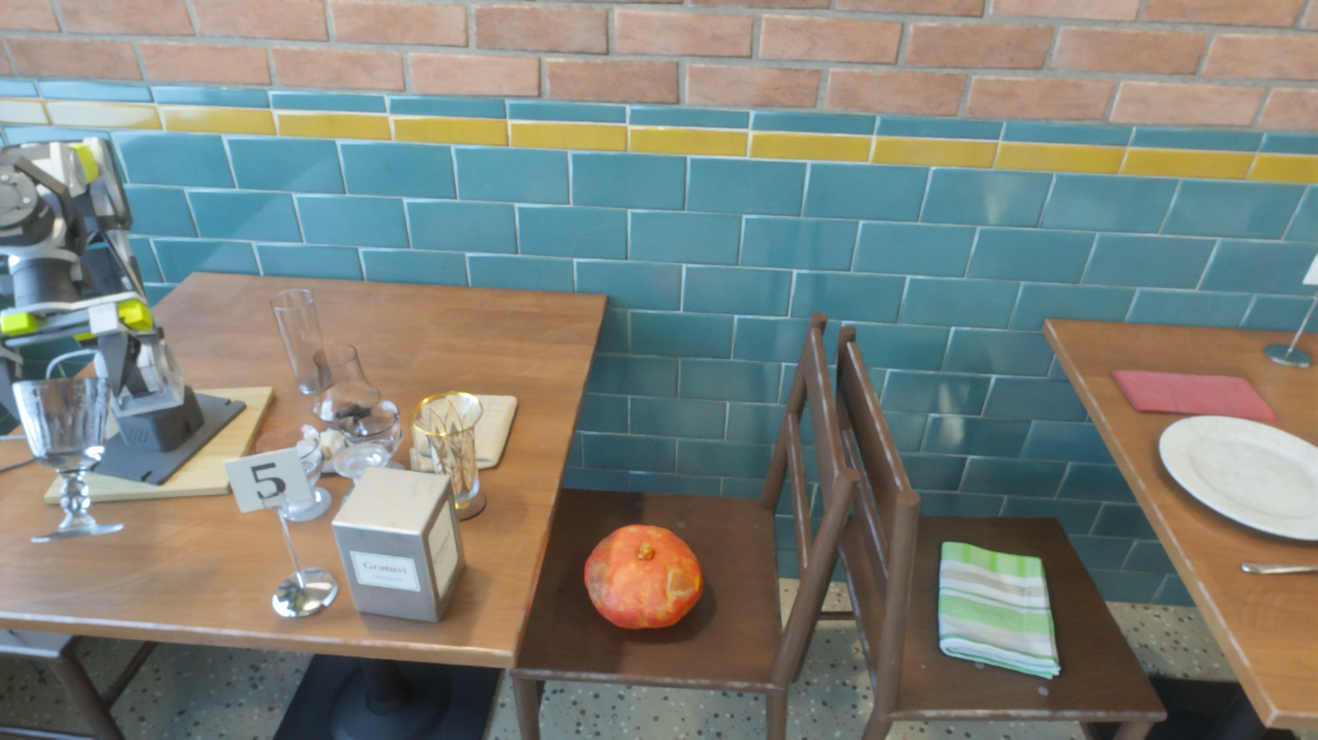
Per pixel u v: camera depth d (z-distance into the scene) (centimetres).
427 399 103.0
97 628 93.7
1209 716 168.6
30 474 112.6
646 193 144.7
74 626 93.8
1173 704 170.7
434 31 132.0
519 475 114.4
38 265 81.3
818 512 184.4
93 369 132.9
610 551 129.0
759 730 165.5
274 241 155.9
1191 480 113.4
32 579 97.9
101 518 106.2
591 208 147.3
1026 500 177.9
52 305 80.5
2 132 147.6
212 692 170.0
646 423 173.7
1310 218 138.5
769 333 159.1
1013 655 123.2
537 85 135.6
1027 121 133.4
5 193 76.3
